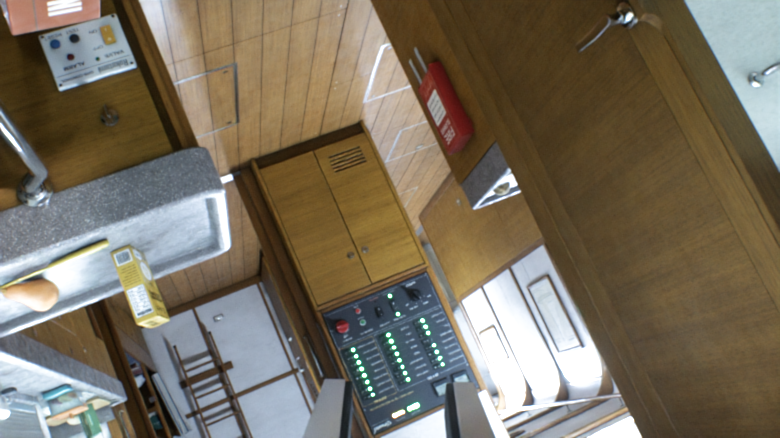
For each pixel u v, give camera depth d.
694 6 1.524
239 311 7.400
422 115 4.958
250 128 3.985
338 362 4.205
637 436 3.698
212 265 6.406
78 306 1.910
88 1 0.518
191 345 7.262
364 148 4.513
